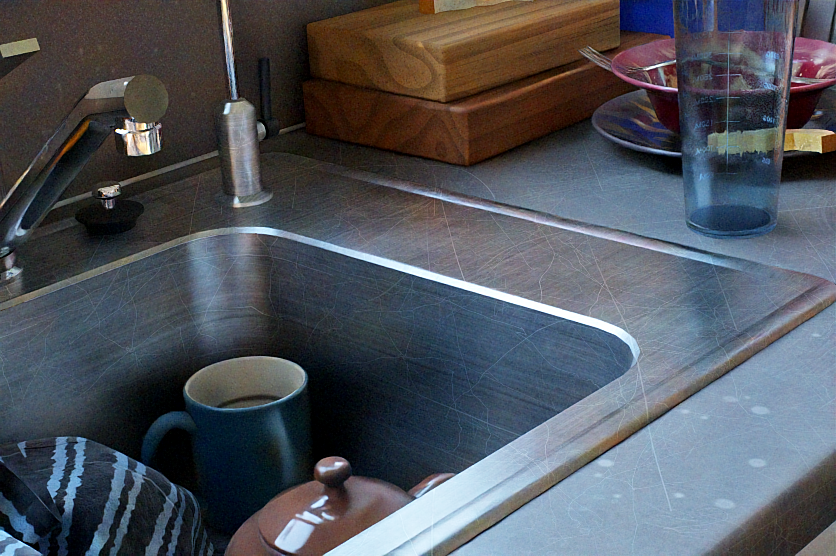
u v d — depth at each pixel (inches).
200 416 36.64
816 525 26.14
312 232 38.54
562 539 24.23
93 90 28.62
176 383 39.30
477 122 43.18
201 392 38.49
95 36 41.92
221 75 45.63
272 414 36.45
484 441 35.45
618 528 24.45
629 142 41.99
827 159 42.16
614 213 38.91
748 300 32.73
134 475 32.54
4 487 30.68
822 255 35.29
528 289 34.06
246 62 46.26
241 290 39.68
